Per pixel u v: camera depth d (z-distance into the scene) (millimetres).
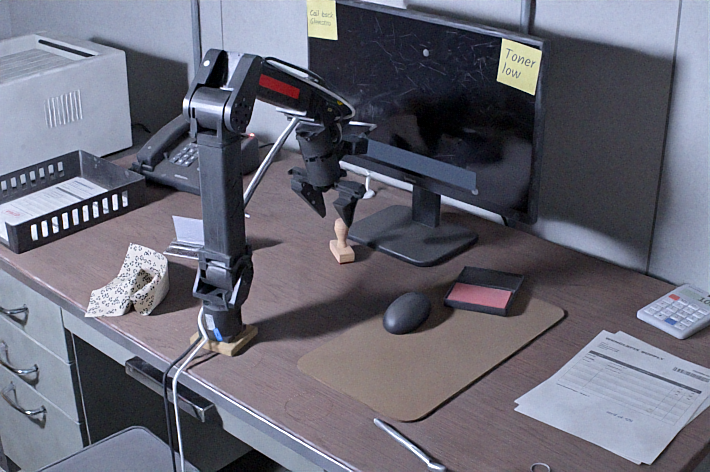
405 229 1948
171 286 1765
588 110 1883
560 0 1843
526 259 1863
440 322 1649
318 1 1895
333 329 1637
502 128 1703
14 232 1847
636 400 1448
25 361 2009
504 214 1763
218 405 1492
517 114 1672
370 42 1843
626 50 1784
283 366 1538
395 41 1801
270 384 1493
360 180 2201
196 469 1762
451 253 1867
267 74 1506
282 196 2122
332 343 1590
